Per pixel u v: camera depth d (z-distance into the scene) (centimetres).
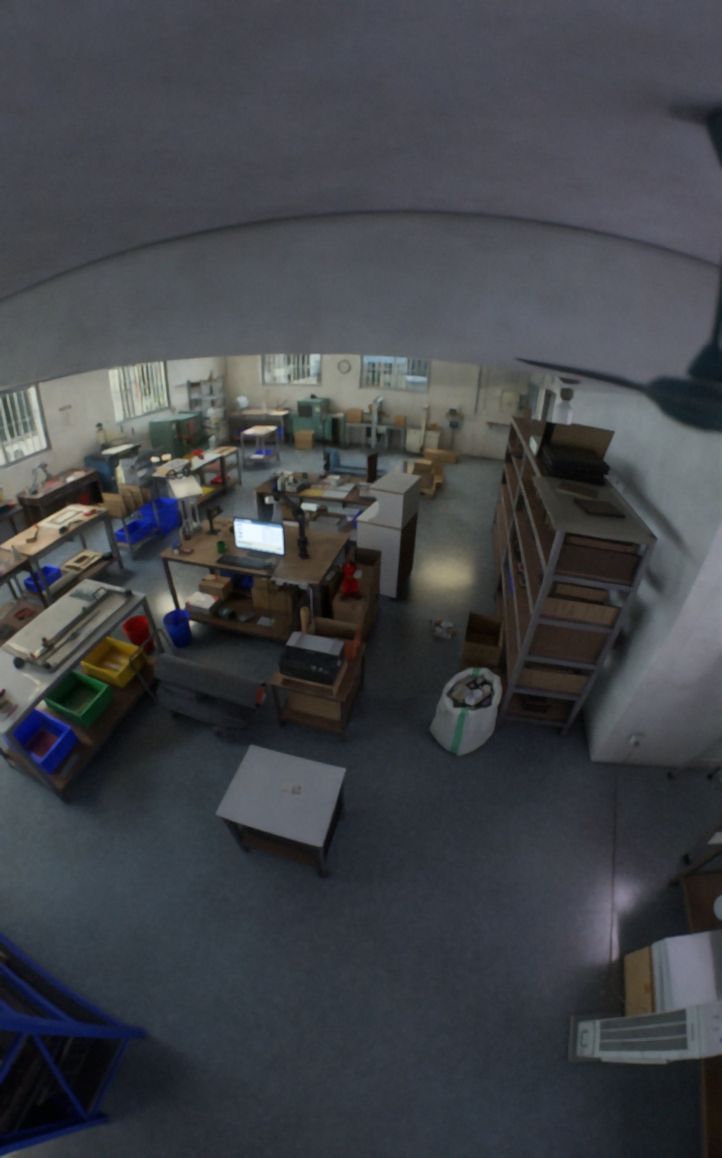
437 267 124.1
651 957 127.9
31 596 379.1
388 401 970.9
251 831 200.7
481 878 202.4
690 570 190.0
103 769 242.0
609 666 280.4
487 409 927.7
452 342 137.7
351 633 305.6
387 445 1032.0
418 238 119.6
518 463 424.4
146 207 90.5
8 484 476.5
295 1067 106.9
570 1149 60.6
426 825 233.7
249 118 50.6
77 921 148.7
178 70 30.8
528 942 166.4
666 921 162.0
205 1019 121.6
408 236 119.8
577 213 92.1
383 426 944.2
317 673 254.0
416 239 119.9
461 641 393.1
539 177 73.3
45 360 173.1
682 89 25.1
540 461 315.0
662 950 122.2
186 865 196.1
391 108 49.7
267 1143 69.1
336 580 383.7
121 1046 91.2
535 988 142.8
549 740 291.9
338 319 141.3
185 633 358.2
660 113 33.1
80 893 163.9
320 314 141.4
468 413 943.5
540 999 136.9
